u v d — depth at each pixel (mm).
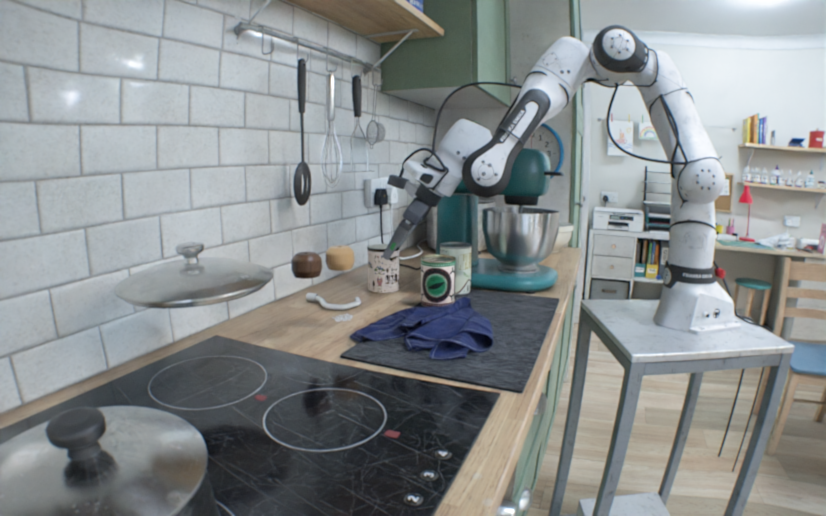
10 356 474
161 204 714
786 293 1845
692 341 851
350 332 847
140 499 226
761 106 3071
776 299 3175
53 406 486
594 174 3782
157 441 284
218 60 786
